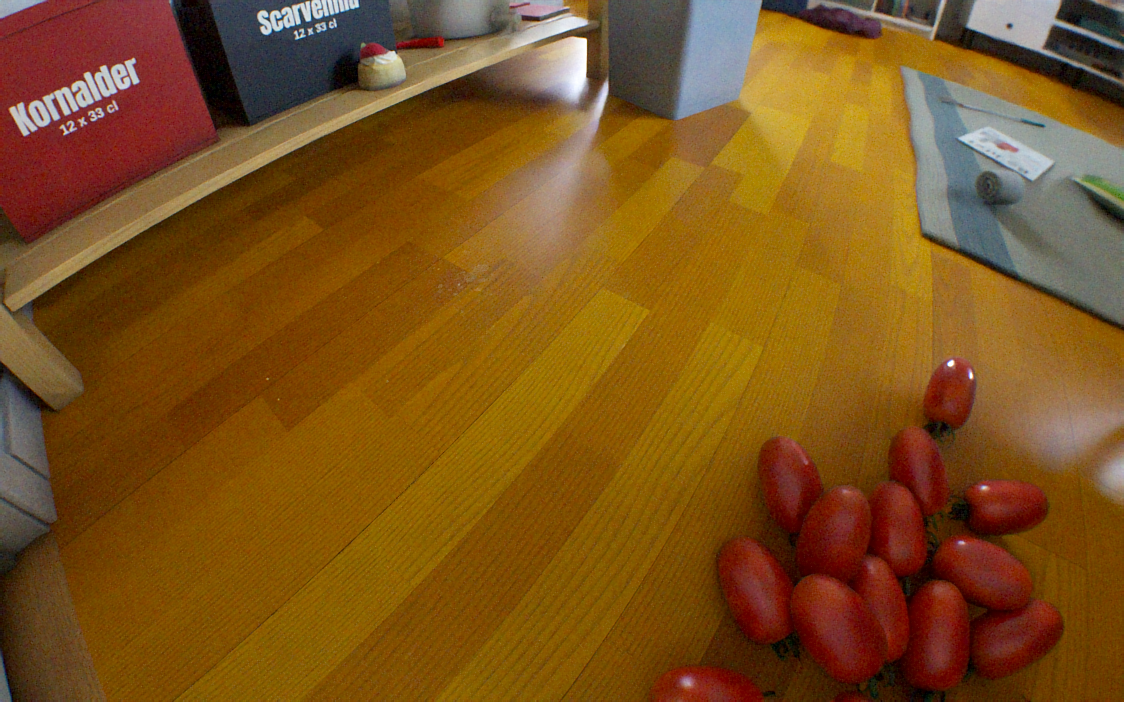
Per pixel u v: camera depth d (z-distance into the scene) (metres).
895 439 0.300
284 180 0.793
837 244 0.568
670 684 0.197
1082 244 0.516
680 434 0.380
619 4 0.867
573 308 0.510
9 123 0.351
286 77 0.620
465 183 0.736
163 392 0.430
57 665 0.203
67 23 0.363
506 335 0.485
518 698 0.230
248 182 0.801
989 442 0.315
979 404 0.348
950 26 1.951
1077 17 1.280
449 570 0.302
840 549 0.228
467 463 0.373
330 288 0.556
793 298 0.496
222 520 0.325
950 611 0.187
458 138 0.874
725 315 0.485
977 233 0.556
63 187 0.425
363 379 0.446
